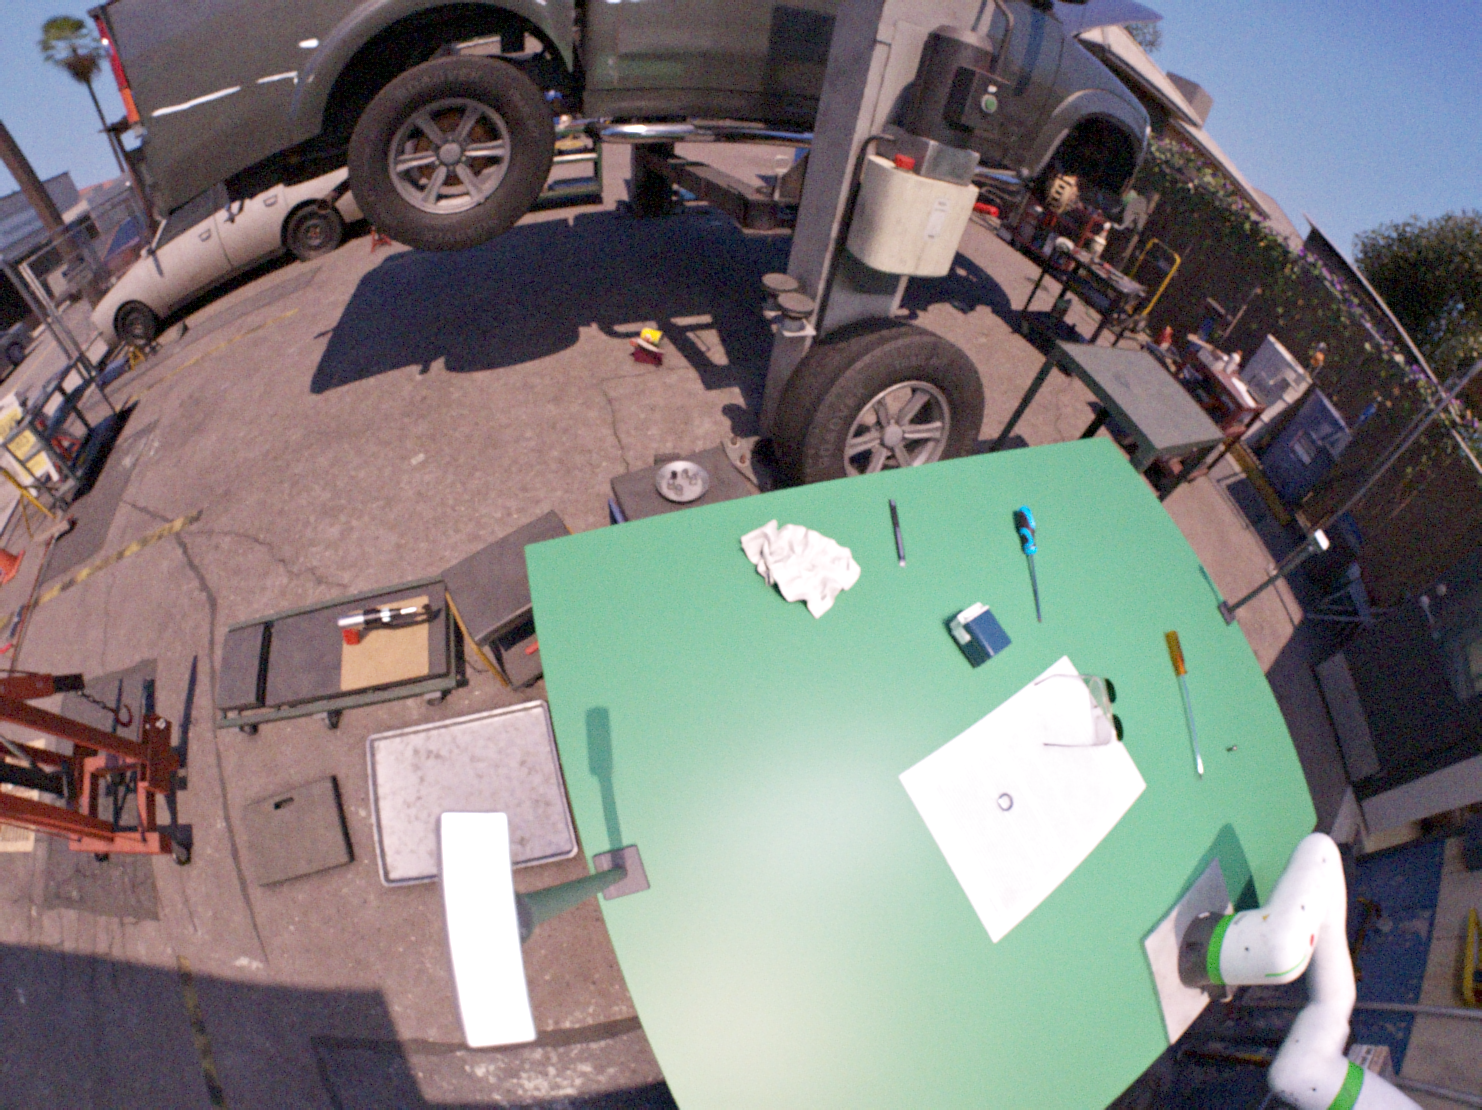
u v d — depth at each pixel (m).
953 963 0.508
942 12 0.618
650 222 3.399
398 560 1.580
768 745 0.658
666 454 1.778
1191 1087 0.606
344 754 1.196
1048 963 0.501
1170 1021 0.397
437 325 2.397
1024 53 1.157
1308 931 0.265
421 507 1.714
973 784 0.650
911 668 0.744
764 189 1.235
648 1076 0.860
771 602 0.780
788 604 0.781
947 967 0.505
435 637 1.329
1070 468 1.078
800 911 0.542
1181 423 1.245
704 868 0.561
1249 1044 0.412
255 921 0.816
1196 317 3.237
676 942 0.506
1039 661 0.774
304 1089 0.530
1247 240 2.334
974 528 0.919
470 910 0.133
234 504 1.601
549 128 1.175
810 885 0.561
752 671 0.715
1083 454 1.122
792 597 0.772
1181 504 2.346
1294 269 1.980
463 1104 0.696
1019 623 0.812
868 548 0.860
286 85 0.579
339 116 0.935
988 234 4.569
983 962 0.507
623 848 0.554
